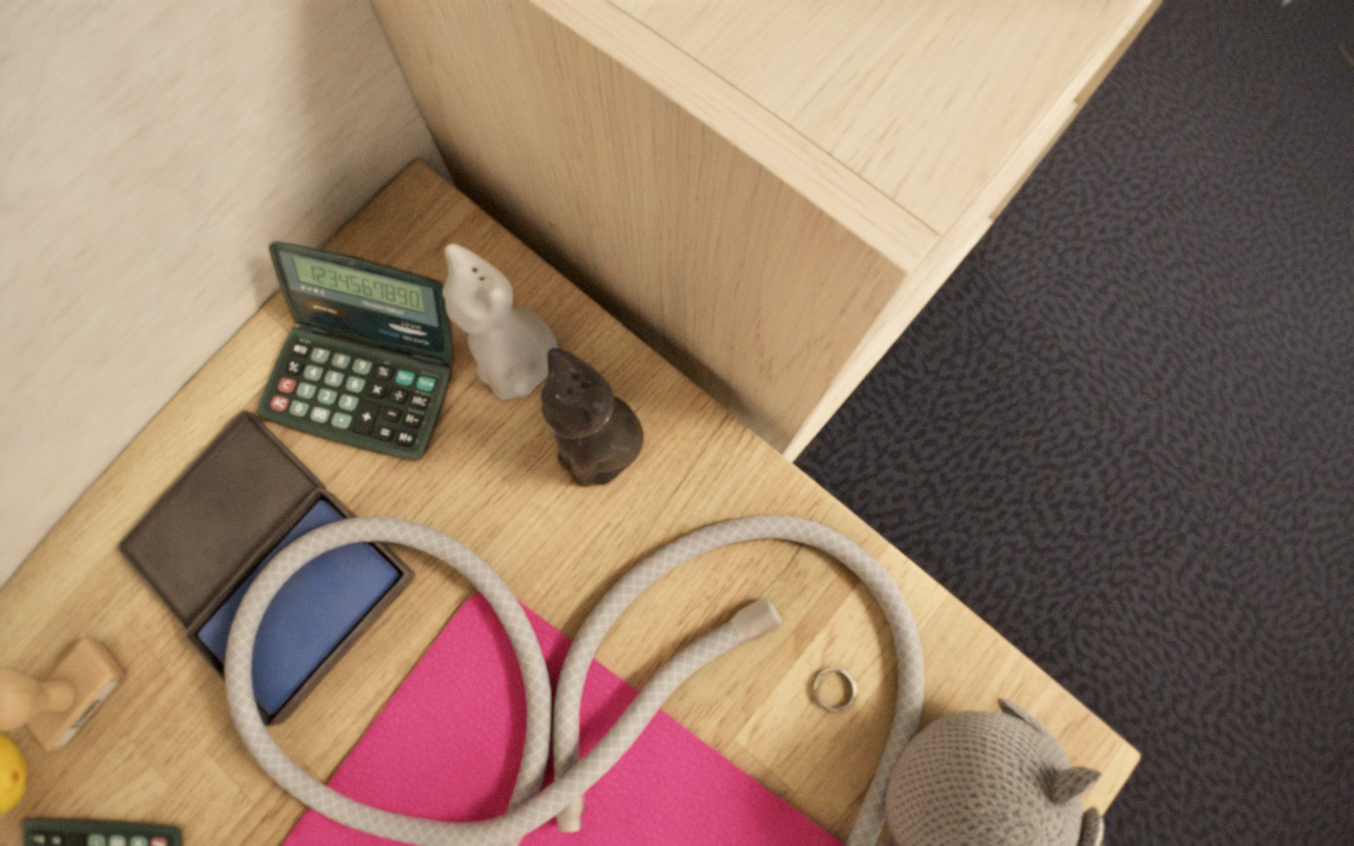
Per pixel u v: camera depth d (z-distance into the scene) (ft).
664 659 1.304
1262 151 4.756
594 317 1.458
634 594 1.295
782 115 0.809
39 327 1.077
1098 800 1.240
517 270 1.482
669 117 0.847
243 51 1.063
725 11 0.844
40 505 1.309
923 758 1.079
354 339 1.449
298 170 1.321
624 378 1.428
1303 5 5.115
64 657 1.302
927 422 4.292
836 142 0.800
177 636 1.313
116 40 0.890
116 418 1.343
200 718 1.278
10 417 1.132
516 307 1.315
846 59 0.827
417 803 1.236
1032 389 4.338
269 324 1.458
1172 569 4.080
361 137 1.392
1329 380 4.351
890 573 1.338
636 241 1.214
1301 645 3.963
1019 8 0.848
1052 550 4.113
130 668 1.298
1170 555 4.099
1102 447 4.253
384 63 1.310
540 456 1.392
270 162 1.255
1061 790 0.927
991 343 4.407
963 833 0.956
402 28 1.181
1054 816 0.927
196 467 1.372
